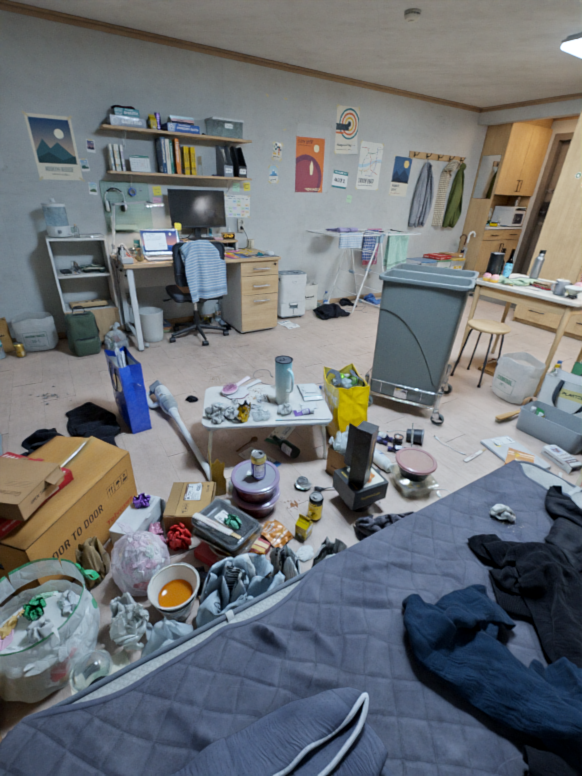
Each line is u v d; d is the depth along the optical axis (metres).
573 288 2.515
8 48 2.530
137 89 2.969
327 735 0.708
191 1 2.325
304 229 4.246
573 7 2.198
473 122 4.841
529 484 1.524
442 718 0.830
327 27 2.611
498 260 2.871
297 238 4.249
